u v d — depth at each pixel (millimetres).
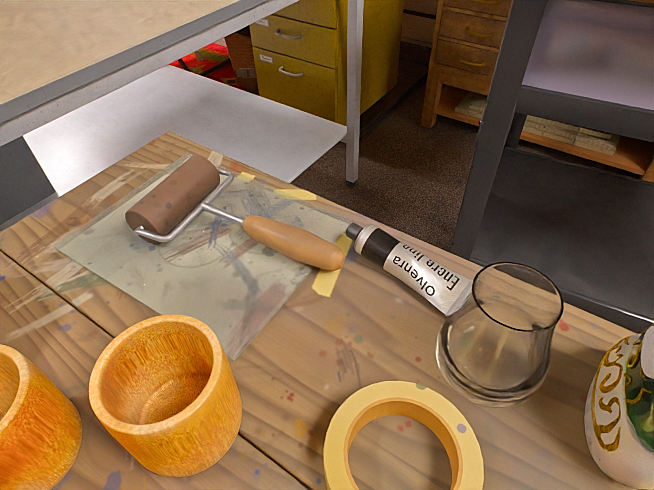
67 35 770
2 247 460
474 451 286
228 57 2515
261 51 1765
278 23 1633
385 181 1710
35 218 489
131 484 300
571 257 1162
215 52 2567
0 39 765
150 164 554
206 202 449
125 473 305
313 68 1667
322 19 1515
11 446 251
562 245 1192
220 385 265
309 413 330
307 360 361
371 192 1667
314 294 407
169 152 571
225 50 2582
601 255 1164
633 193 1329
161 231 428
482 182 985
